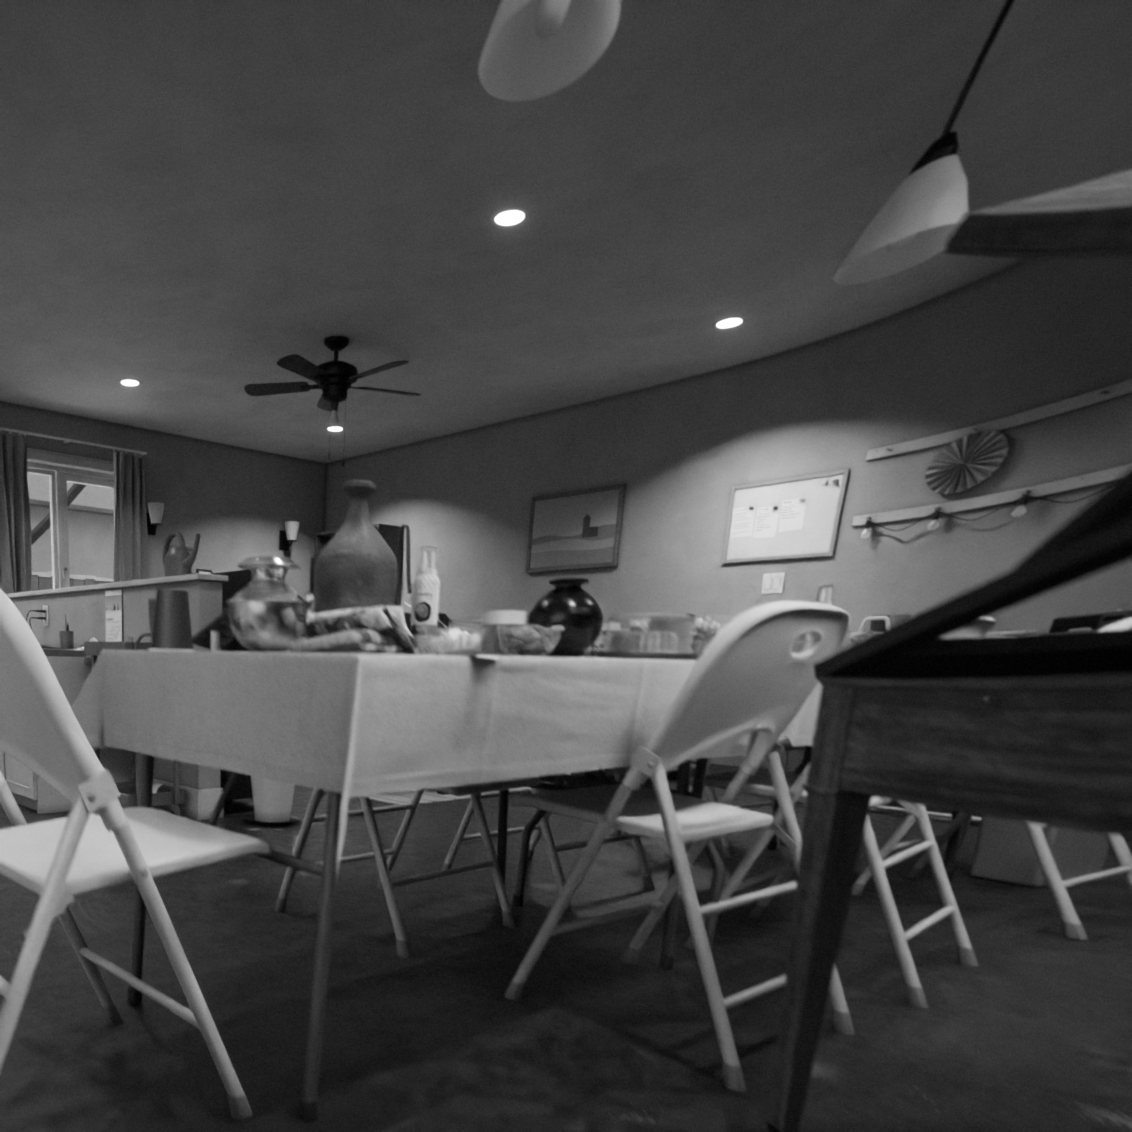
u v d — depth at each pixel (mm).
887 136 3274
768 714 1667
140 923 1839
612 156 3123
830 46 2853
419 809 4354
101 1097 1480
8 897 2661
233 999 1904
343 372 4775
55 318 4603
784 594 5090
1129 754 883
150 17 2539
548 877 3038
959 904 2806
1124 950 2414
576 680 1499
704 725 1604
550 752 1508
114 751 4207
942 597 4533
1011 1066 1689
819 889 1229
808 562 4974
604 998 1961
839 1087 1571
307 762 1298
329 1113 1442
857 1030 1818
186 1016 1388
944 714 1037
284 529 7843
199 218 3518
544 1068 1619
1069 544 933
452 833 3769
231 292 4230
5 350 5112
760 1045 1736
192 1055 1638
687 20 2652
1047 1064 1709
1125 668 1256
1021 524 4323
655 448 5588
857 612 4814
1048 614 4279
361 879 2956
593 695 1538
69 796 1190
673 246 3738
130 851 1199
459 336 4751
